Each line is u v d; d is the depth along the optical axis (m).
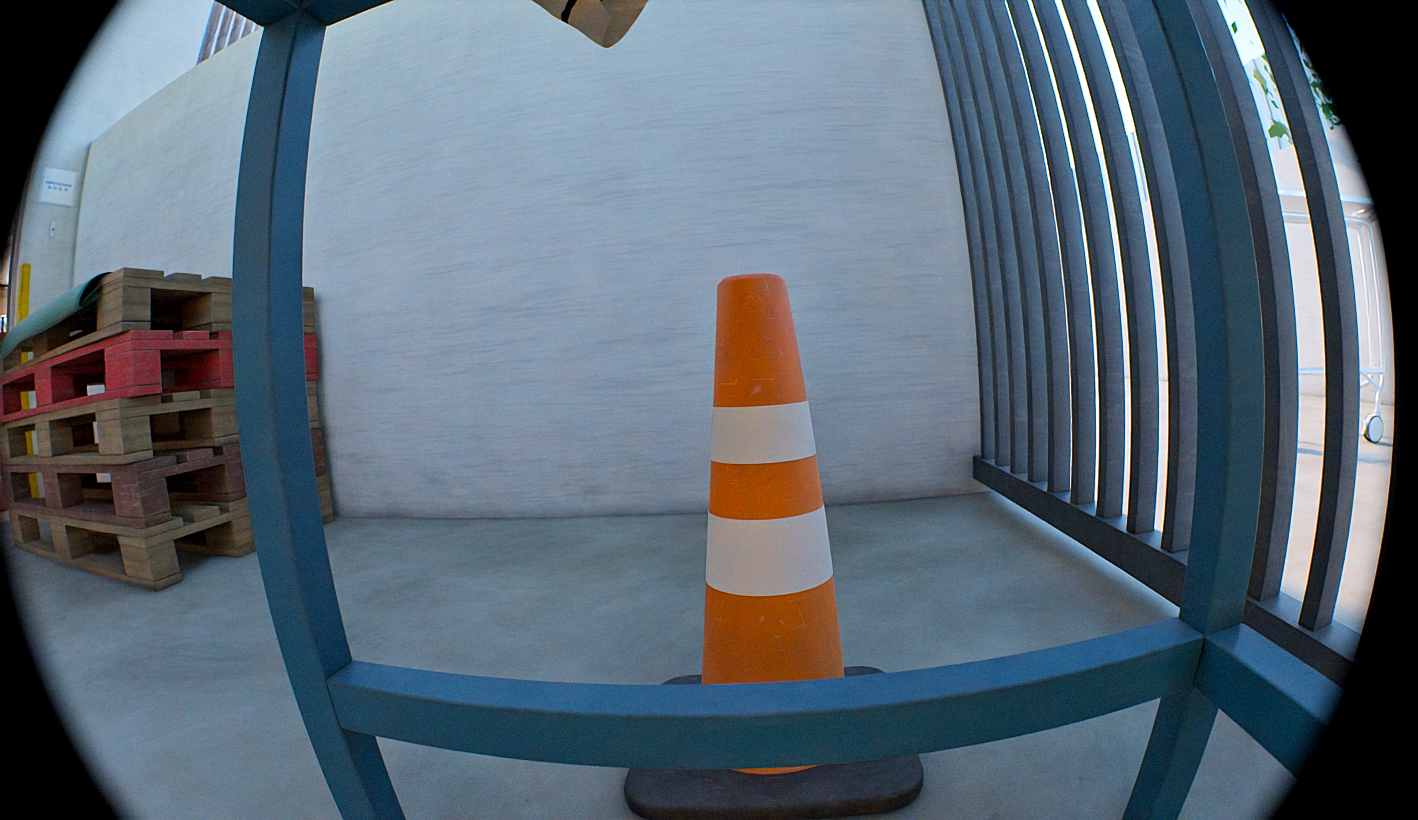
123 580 1.004
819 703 0.331
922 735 0.318
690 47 1.613
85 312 1.123
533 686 0.370
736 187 1.636
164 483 1.071
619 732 0.335
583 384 1.716
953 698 0.315
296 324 0.369
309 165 1.755
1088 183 0.863
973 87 1.284
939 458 1.639
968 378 1.615
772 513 0.534
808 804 0.466
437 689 0.360
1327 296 0.353
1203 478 0.315
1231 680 0.254
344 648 0.387
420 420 1.774
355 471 1.812
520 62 1.662
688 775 0.526
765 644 0.531
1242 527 0.288
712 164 1.637
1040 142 1.068
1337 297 0.337
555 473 1.744
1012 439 1.348
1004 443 1.444
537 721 0.340
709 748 0.331
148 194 1.854
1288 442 0.452
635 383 1.702
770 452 0.535
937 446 1.637
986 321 1.531
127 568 0.997
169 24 2.257
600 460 1.728
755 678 0.533
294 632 0.355
